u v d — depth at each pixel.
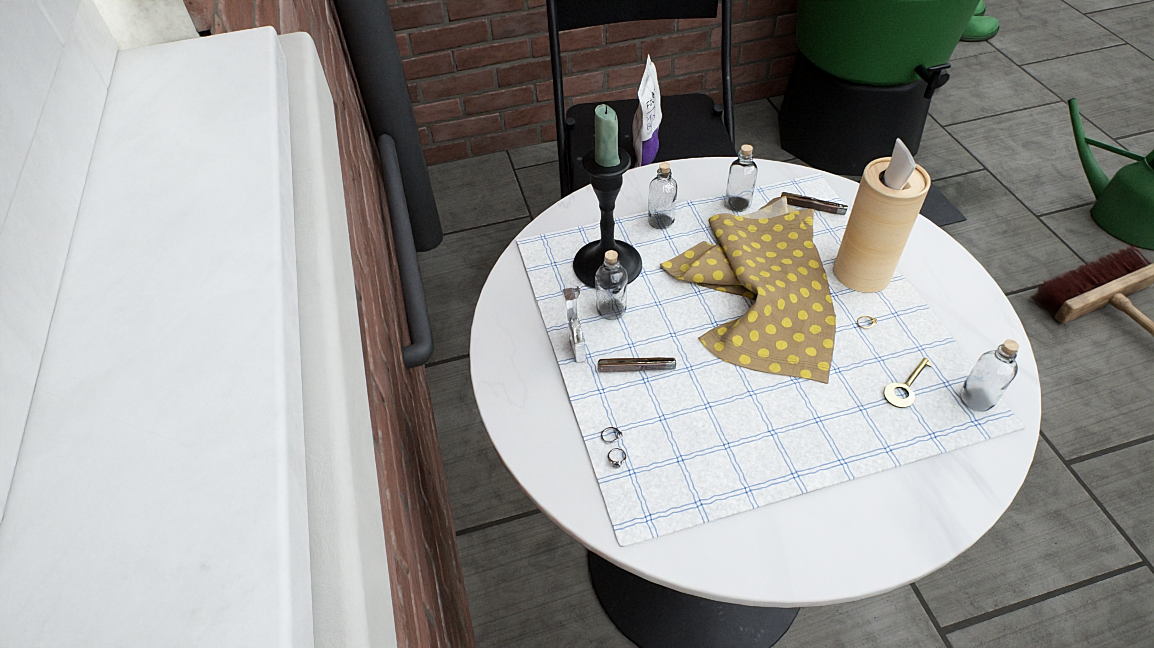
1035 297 1.901
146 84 0.465
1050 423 1.657
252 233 0.370
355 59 1.647
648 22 2.187
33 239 0.334
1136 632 1.363
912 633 1.375
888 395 0.854
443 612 0.995
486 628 1.406
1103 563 1.448
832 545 0.749
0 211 0.289
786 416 0.846
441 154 2.321
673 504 0.780
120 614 0.248
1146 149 2.278
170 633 0.243
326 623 0.283
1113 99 2.454
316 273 0.407
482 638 1.394
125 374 0.314
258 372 0.313
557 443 0.837
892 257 0.918
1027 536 1.489
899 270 0.995
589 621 1.408
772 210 1.064
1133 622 1.375
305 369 0.363
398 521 0.792
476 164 2.340
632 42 2.224
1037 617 1.386
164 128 0.433
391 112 1.742
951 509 0.770
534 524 1.540
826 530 0.759
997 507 0.770
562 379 0.895
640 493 0.790
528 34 2.111
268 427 0.294
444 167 2.336
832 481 0.791
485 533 1.531
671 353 0.910
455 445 1.672
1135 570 1.438
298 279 0.404
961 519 0.762
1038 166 2.242
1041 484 1.561
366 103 1.736
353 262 0.942
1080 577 1.432
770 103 2.508
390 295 1.353
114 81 0.468
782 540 0.754
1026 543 1.479
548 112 2.319
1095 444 1.619
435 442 1.600
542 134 2.371
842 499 0.781
